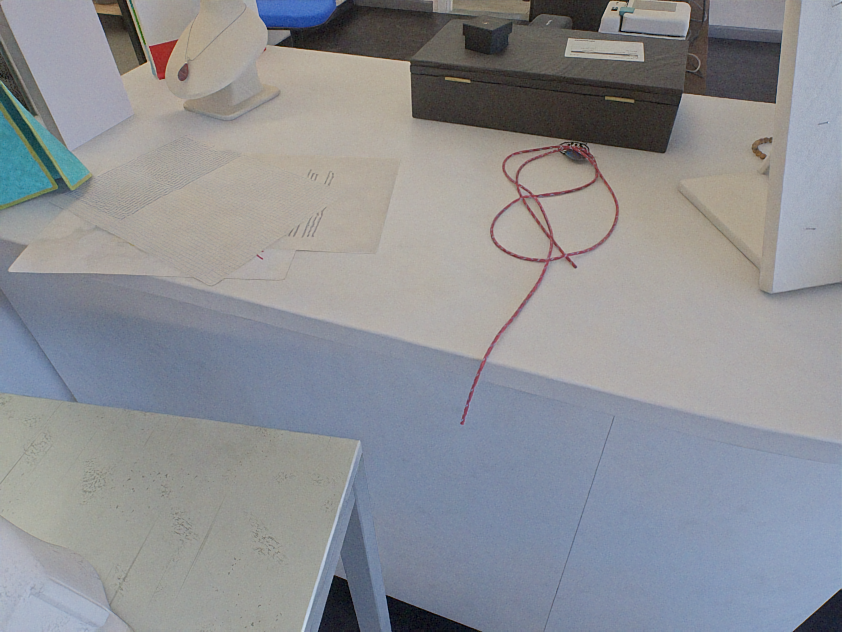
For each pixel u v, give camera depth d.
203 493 0.430
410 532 0.931
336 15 4.185
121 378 0.935
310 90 0.945
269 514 0.417
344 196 0.704
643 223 0.652
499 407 0.646
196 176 0.740
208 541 0.403
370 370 0.685
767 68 3.323
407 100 0.909
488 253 0.616
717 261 0.599
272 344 0.722
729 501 0.627
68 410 0.489
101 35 0.808
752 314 0.541
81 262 0.617
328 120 0.862
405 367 0.658
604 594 0.844
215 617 0.367
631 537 0.725
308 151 0.792
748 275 0.582
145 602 0.374
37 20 0.722
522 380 0.505
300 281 0.588
